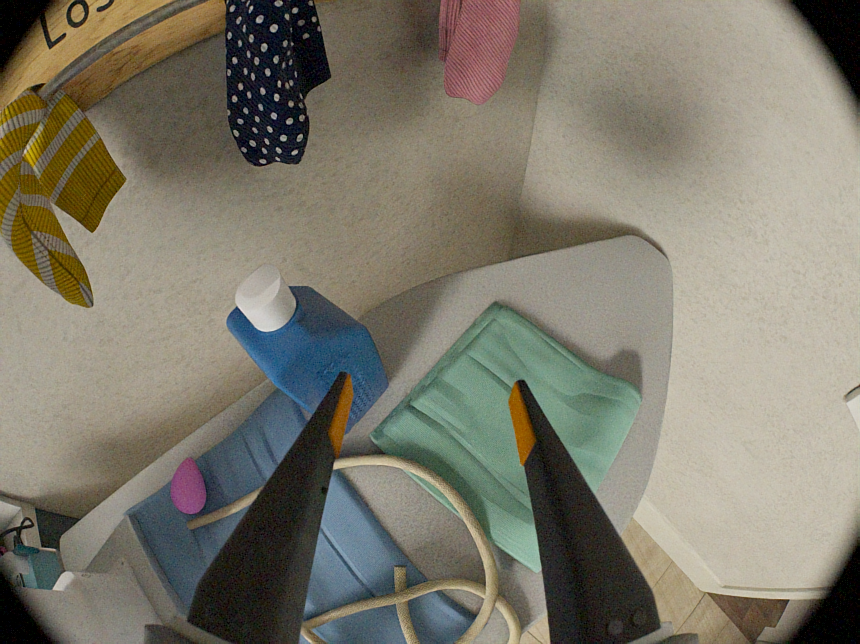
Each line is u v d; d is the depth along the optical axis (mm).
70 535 156
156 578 154
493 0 177
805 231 160
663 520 688
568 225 557
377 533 215
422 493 235
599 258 370
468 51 225
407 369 300
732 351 347
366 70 250
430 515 224
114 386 268
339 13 184
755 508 338
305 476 79
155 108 147
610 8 211
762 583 275
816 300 171
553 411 262
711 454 455
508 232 692
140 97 130
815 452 188
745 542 367
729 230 276
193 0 78
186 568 180
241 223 288
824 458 164
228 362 403
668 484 629
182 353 332
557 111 414
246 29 105
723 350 365
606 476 226
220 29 128
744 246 264
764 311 267
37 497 179
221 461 248
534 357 293
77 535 161
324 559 202
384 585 189
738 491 390
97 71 79
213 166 225
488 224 613
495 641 154
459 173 455
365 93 271
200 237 263
